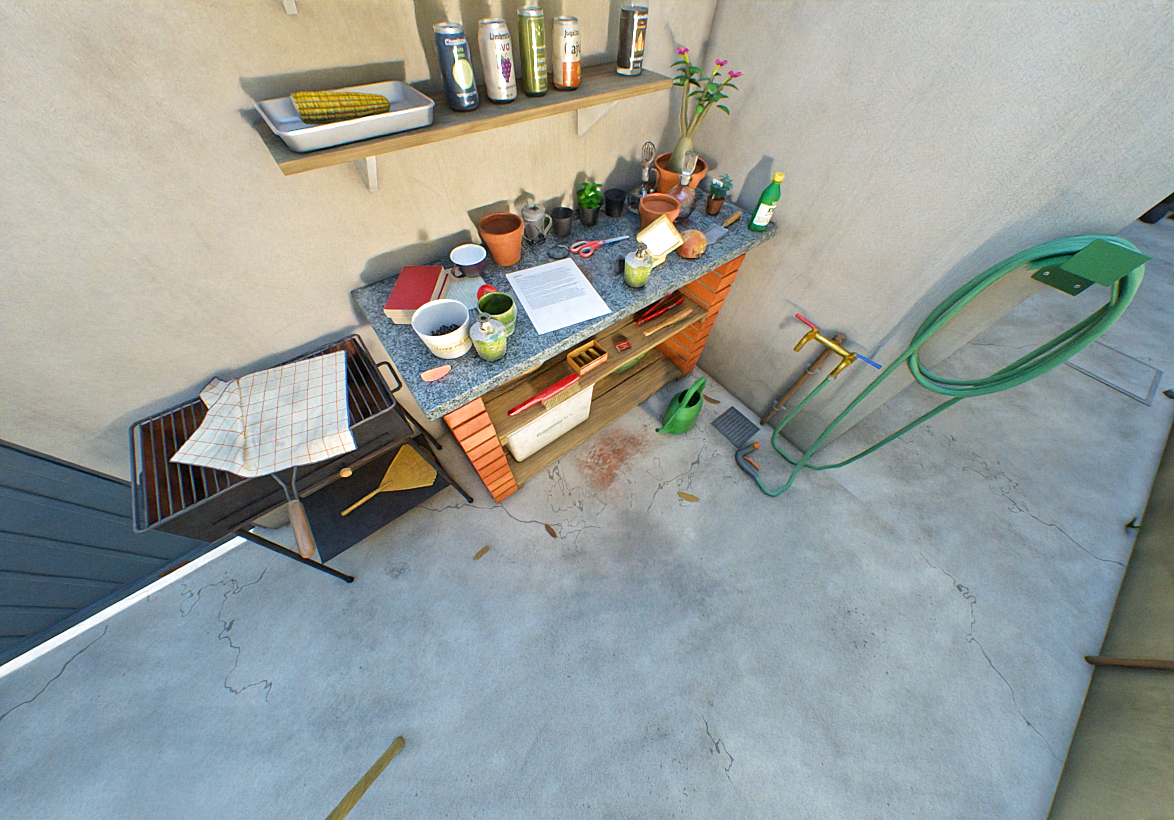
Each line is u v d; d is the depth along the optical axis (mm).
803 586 1342
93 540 1038
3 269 594
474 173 959
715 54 1129
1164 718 1000
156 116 586
